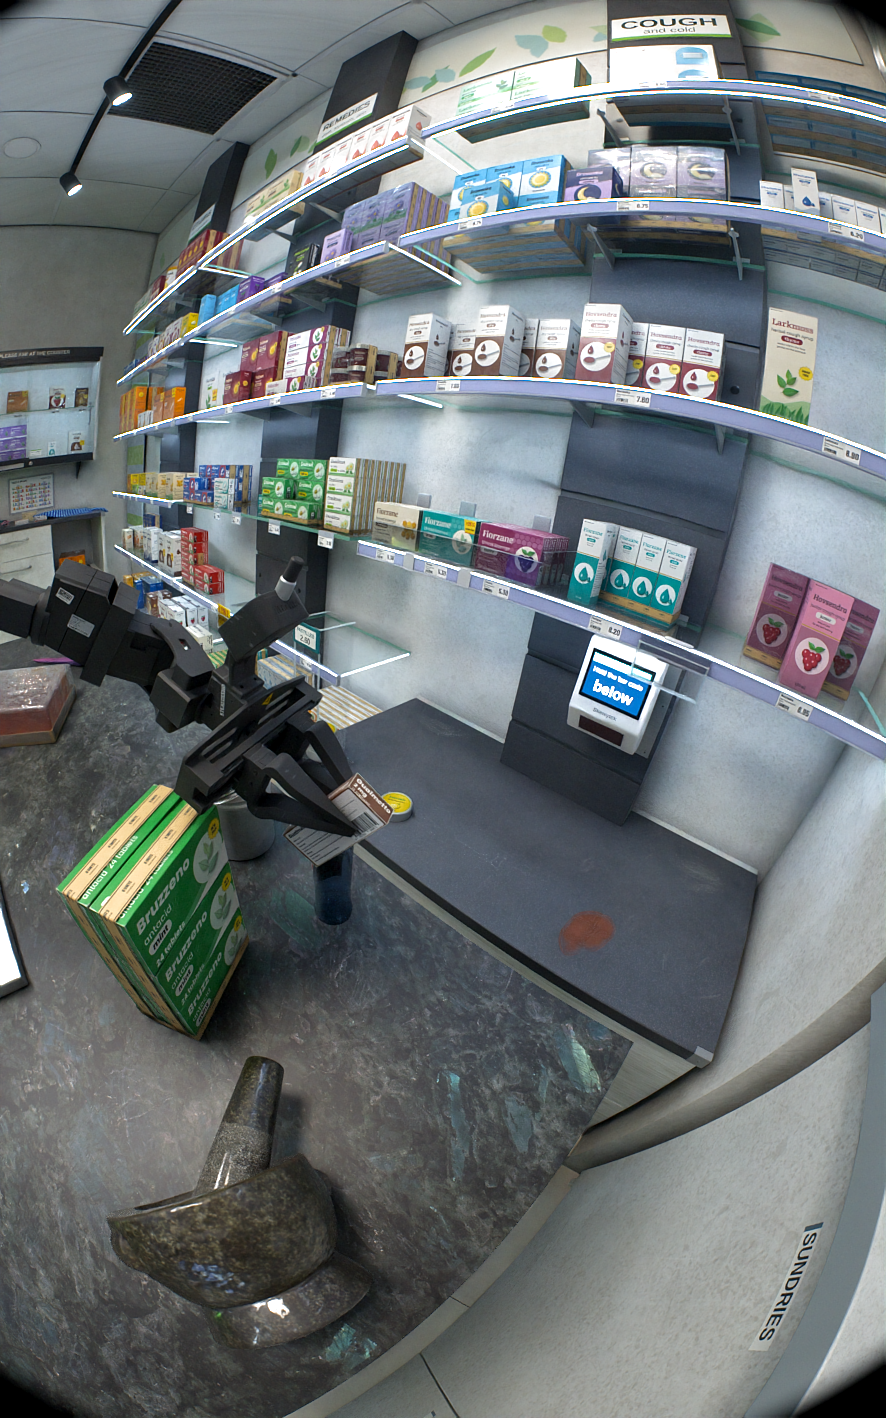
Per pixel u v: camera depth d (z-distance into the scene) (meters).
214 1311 0.062
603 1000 0.505
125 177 0.921
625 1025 0.485
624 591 0.629
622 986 0.524
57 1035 0.240
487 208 0.472
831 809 0.532
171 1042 0.279
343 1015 0.344
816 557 0.545
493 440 0.864
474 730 1.102
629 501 0.663
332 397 0.784
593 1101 0.279
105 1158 0.164
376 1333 0.089
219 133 0.797
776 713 0.657
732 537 0.633
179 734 0.680
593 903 0.663
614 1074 0.302
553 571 0.693
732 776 0.737
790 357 0.332
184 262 1.105
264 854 0.502
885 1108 0.110
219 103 0.593
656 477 0.621
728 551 0.645
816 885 0.458
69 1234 0.089
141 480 1.836
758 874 0.731
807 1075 0.246
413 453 1.001
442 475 0.971
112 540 2.556
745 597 0.647
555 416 0.763
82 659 0.284
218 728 0.277
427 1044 0.329
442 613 1.087
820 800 0.602
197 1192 0.135
